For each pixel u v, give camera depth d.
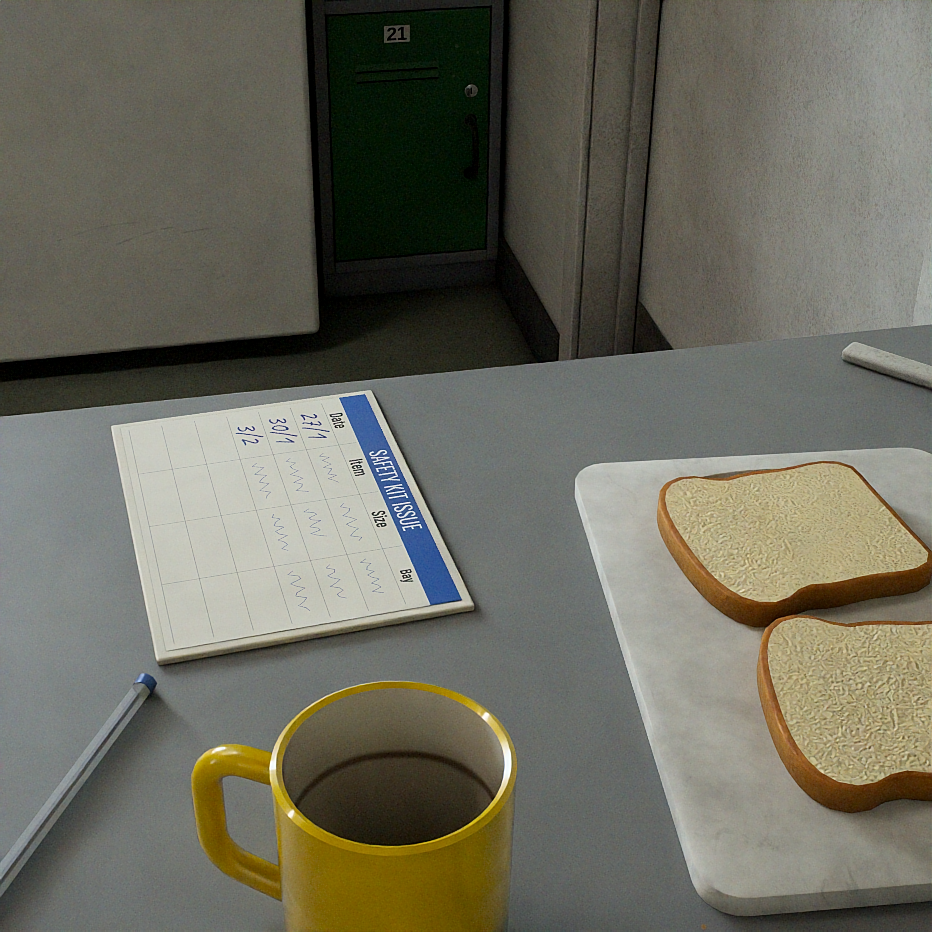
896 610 0.721
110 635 0.717
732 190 1.789
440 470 0.837
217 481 0.818
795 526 0.754
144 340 2.355
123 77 2.134
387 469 0.830
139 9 2.089
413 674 0.696
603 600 0.743
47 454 0.847
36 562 0.764
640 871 0.600
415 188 2.523
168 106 2.169
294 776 0.533
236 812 0.624
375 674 0.696
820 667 0.666
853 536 0.748
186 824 0.619
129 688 0.687
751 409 0.894
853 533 0.750
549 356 2.347
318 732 0.540
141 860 0.603
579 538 0.785
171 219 2.260
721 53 1.776
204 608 0.728
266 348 2.458
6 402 2.311
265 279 2.344
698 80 1.857
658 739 0.647
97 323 2.324
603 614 0.734
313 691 0.686
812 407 0.896
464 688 0.689
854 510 0.766
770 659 0.670
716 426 0.878
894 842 0.599
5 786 0.635
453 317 2.552
